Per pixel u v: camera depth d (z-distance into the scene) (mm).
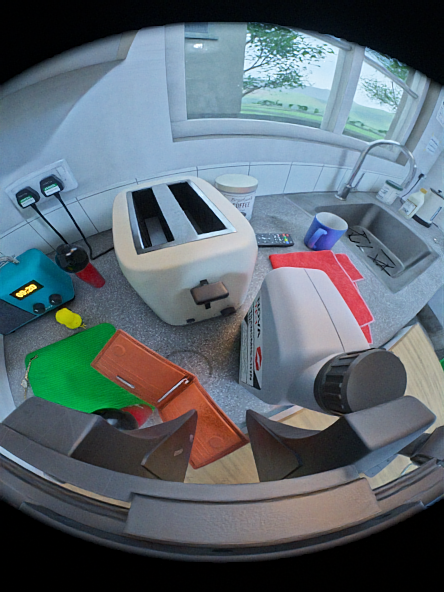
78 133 187
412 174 289
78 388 254
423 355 257
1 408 165
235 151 377
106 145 246
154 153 315
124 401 252
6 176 175
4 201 221
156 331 326
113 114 180
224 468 171
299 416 220
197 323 336
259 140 354
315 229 381
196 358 303
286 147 393
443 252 501
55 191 249
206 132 338
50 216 334
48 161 210
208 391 273
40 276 240
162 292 197
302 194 588
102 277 362
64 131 166
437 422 160
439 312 1026
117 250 182
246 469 170
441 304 994
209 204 223
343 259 420
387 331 325
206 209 236
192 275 187
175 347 312
